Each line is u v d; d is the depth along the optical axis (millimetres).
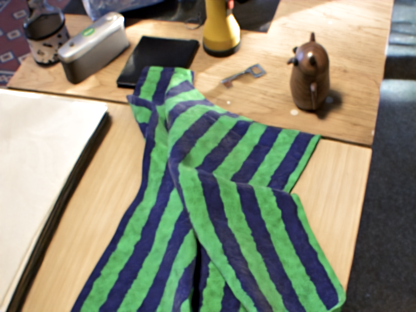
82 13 920
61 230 629
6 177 638
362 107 779
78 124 681
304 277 590
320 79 717
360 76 814
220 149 668
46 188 627
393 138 1677
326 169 670
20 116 694
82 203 649
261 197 625
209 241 586
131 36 876
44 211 610
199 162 649
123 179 667
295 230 620
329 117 768
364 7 911
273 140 688
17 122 688
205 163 650
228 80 803
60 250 615
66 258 609
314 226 628
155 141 657
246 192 621
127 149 692
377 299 1395
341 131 755
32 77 833
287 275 591
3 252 582
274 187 652
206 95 795
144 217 626
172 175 616
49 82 824
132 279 591
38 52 811
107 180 667
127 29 887
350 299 1397
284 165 668
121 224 626
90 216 639
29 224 601
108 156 687
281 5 912
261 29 874
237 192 618
